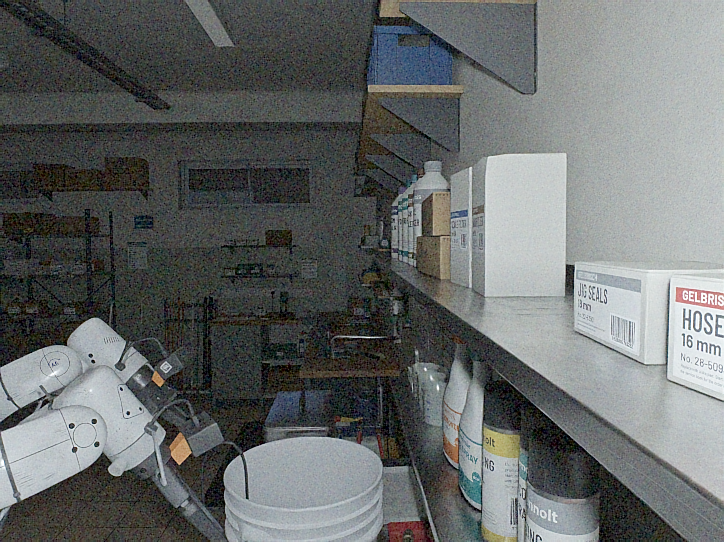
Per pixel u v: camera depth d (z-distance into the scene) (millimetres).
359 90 3919
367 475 1036
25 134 5284
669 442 161
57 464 530
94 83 3665
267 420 1421
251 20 2645
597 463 447
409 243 1219
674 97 482
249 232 5477
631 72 556
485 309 468
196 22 2658
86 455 558
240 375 4975
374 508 911
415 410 1124
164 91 3868
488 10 831
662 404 198
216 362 4960
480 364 726
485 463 626
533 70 840
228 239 5328
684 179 470
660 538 498
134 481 3466
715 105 427
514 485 603
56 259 5421
